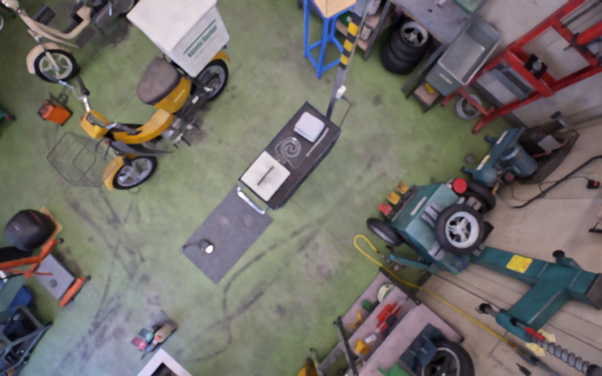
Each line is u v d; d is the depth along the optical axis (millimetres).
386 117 2443
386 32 2485
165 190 2417
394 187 2410
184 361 2338
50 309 2364
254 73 2468
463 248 1644
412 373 1514
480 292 1661
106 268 2383
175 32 1378
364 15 788
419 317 1531
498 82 2186
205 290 2371
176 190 2416
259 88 2461
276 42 2483
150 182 2421
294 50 2478
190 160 2430
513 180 2179
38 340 2348
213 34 1579
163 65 1659
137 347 2345
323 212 2402
